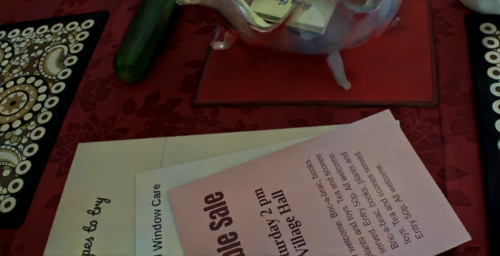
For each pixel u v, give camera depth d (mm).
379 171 488
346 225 459
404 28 611
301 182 495
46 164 575
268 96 577
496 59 555
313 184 492
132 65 601
